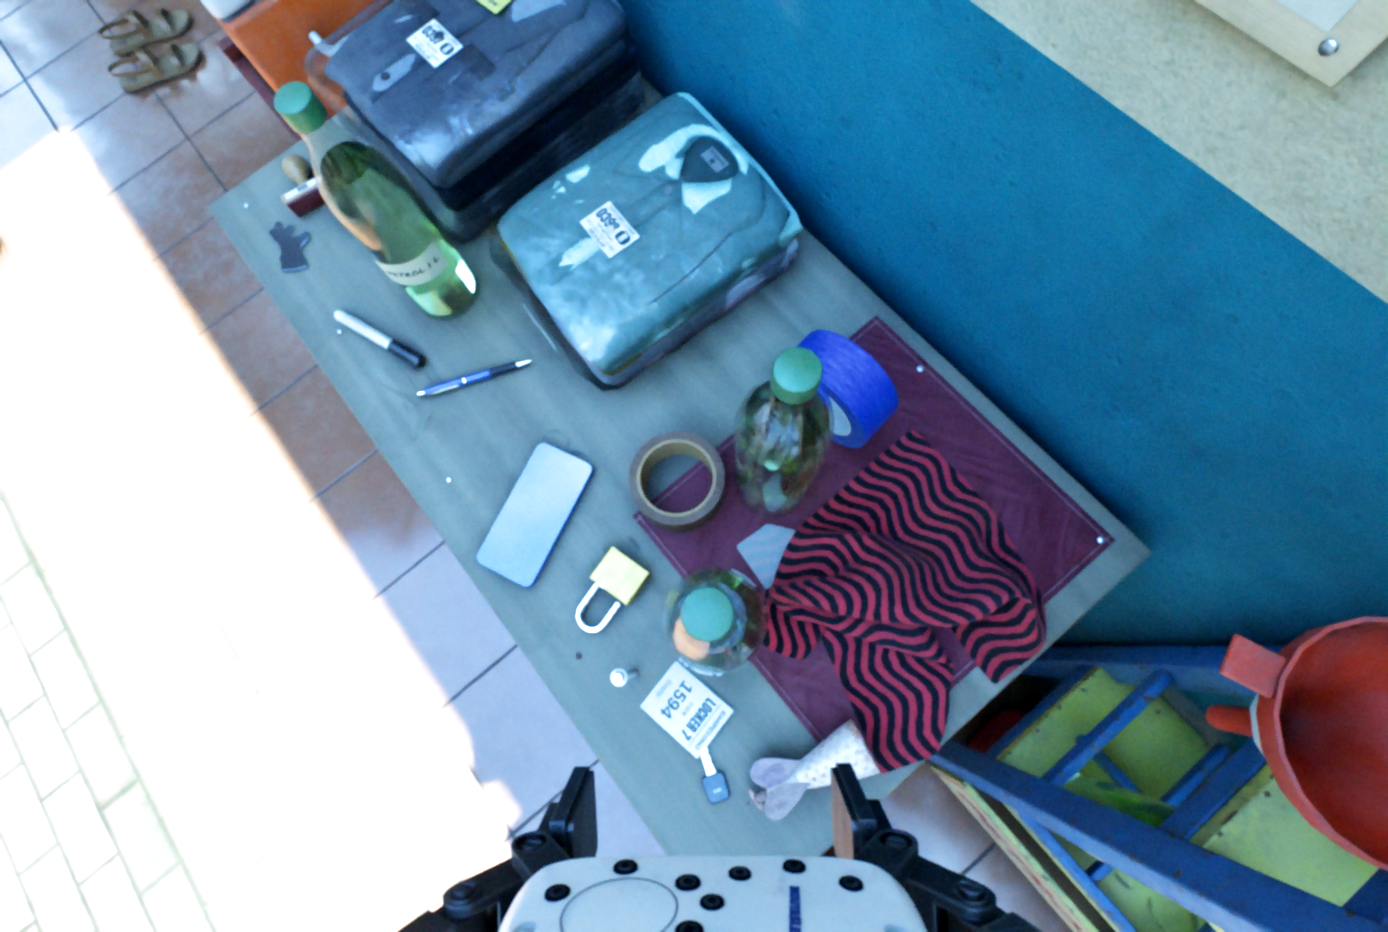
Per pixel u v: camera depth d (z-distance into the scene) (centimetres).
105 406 172.9
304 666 149.6
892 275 74.7
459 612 149.2
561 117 78.2
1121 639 87.6
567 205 72.3
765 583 68.5
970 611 61.8
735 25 67.8
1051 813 64.5
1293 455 48.2
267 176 89.4
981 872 126.0
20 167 197.8
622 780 65.1
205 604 155.8
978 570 64.3
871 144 63.0
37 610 159.7
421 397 78.4
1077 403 63.7
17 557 164.0
